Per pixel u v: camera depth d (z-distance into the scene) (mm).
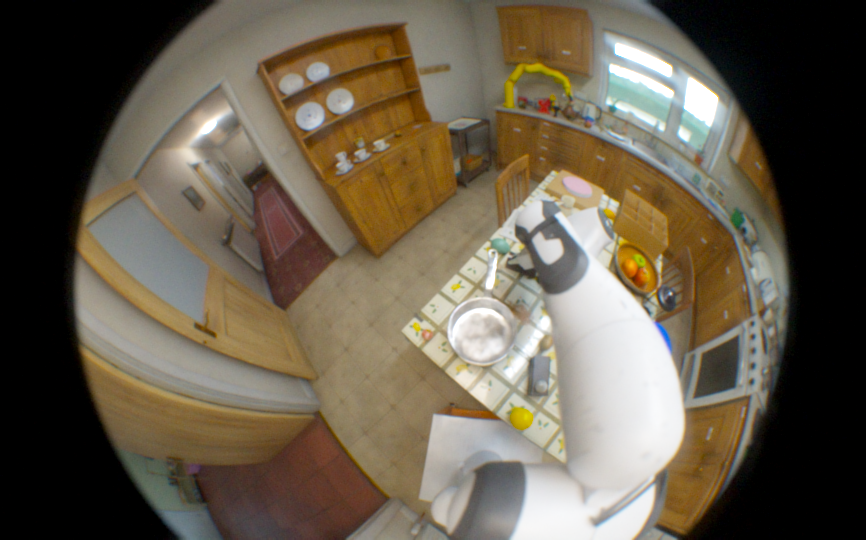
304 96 835
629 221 602
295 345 1469
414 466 970
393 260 1858
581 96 1118
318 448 1084
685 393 507
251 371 884
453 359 607
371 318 1593
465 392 1184
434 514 229
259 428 773
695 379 470
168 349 342
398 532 532
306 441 1117
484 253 785
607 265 641
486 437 574
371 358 1419
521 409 447
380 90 1182
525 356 564
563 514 53
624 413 62
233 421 590
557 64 874
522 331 603
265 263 2405
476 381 558
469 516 74
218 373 605
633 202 636
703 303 676
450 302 709
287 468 974
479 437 579
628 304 116
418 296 1613
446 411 778
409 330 683
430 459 563
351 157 1374
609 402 75
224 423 537
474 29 1058
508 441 549
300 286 1962
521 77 1404
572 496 63
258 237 2956
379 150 1263
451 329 620
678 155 664
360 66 819
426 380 1272
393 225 1770
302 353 1474
